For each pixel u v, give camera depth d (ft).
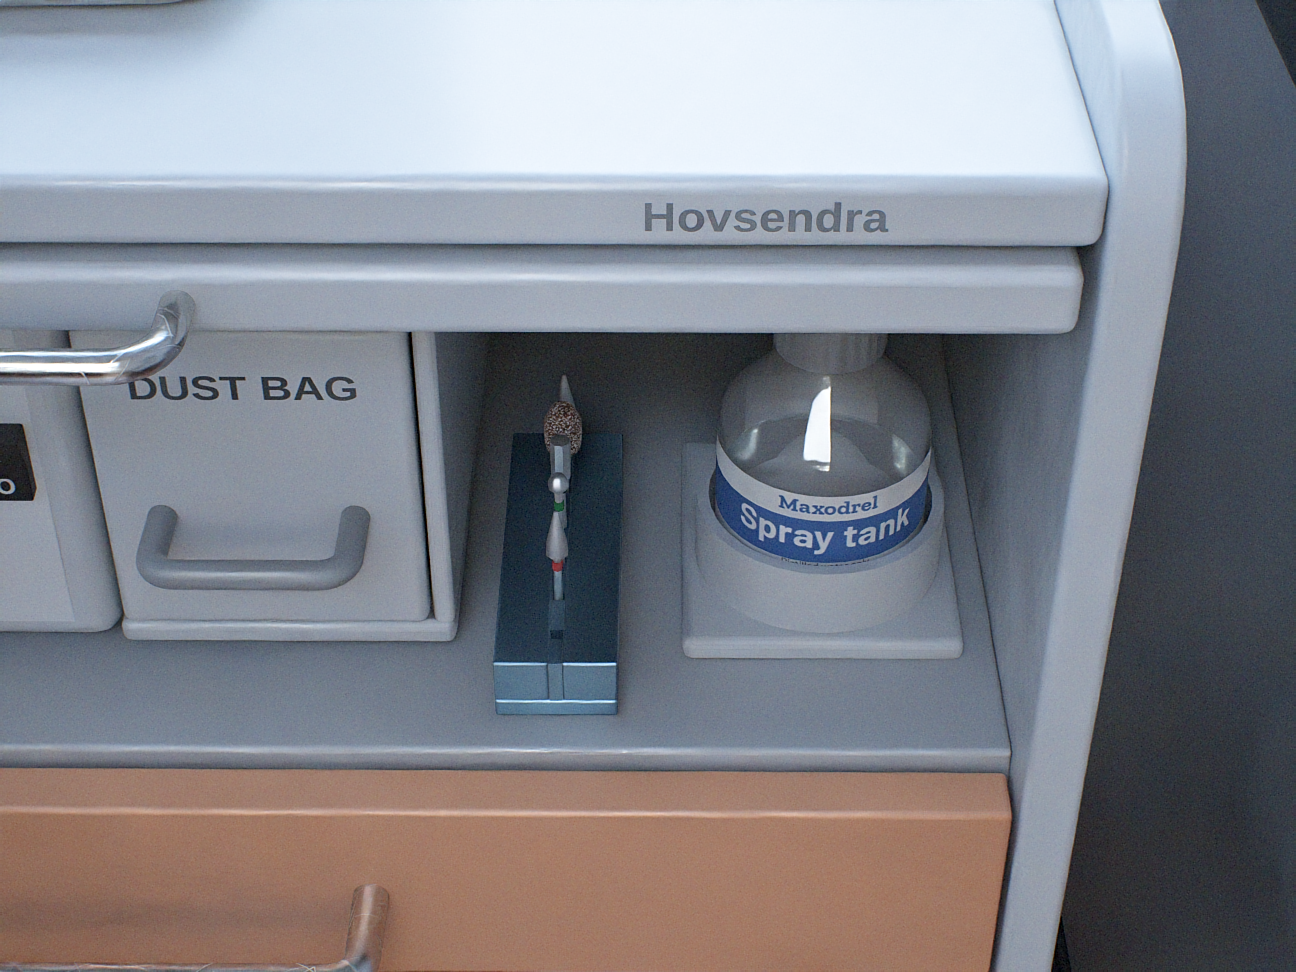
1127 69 1.562
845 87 1.655
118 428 1.893
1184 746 2.794
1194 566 2.746
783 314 1.612
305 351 1.841
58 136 1.599
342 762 1.991
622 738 1.990
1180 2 2.832
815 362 1.955
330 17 1.745
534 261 1.601
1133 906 3.089
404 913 2.020
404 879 1.991
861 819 1.937
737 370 2.433
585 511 2.139
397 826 1.947
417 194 1.559
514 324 1.620
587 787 1.959
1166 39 1.584
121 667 2.064
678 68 1.678
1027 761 1.903
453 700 2.029
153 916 2.025
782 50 1.701
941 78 1.665
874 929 2.028
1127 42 1.581
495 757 1.986
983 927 2.025
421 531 1.970
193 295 1.606
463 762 1.990
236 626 2.047
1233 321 2.564
